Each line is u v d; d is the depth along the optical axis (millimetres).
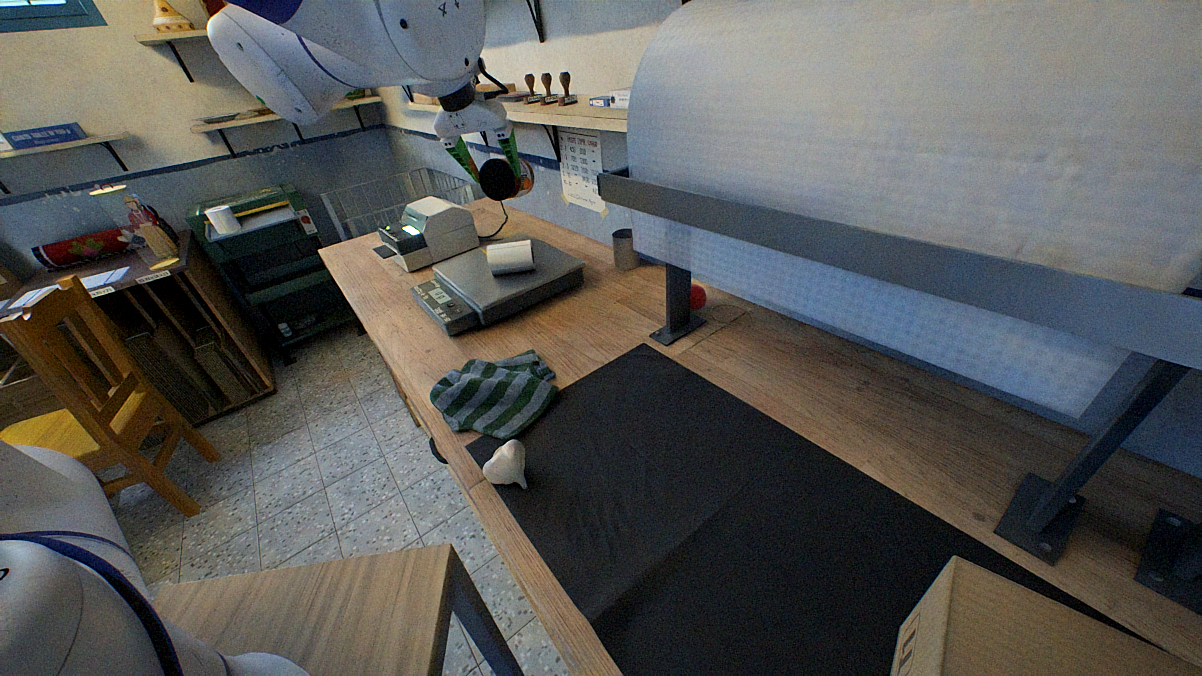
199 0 1935
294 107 408
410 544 1542
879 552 487
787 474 581
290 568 524
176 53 2054
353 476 1831
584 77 1065
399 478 1792
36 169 1981
